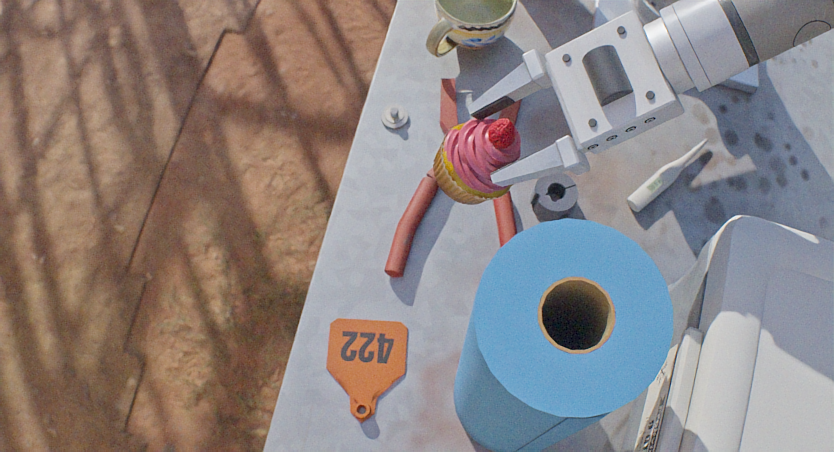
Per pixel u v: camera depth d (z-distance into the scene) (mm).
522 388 387
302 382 669
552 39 816
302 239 1677
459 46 814
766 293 479
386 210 736
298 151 1767
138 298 1619
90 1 1983
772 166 748
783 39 418
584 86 490
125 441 1485
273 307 1605
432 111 780
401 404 659
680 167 737
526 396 385
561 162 499
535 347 396
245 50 1893
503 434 517
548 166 505
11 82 1877
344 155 1760
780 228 497
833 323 467
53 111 1827
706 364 467
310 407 659
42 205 1714
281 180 1737
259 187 1731
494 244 719
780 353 461
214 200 1720
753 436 439
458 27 749
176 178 1746
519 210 733
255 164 1756
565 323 490
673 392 476
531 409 389
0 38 1945
